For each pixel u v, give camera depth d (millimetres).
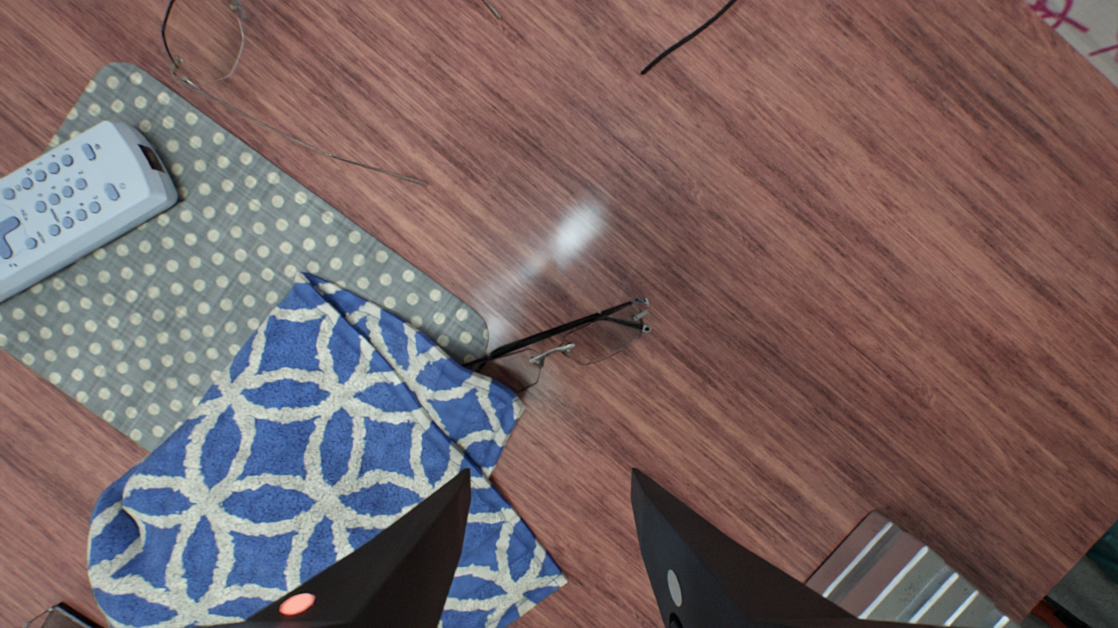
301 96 258
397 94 258
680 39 256
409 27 256
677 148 258
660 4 255
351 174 260
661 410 265
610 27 256
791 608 61
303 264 260
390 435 254
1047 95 256
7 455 268
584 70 257
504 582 266
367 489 246
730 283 262
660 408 265
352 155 259
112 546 222
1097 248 260
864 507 268
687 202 260
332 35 256
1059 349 263
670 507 92
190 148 258
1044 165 258
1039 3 250
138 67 256
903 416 265
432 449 253
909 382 264
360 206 261
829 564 264
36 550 271
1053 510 267
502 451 267
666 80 257
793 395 265
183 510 224
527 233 261
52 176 237
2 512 270
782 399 265
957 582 228
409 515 88
